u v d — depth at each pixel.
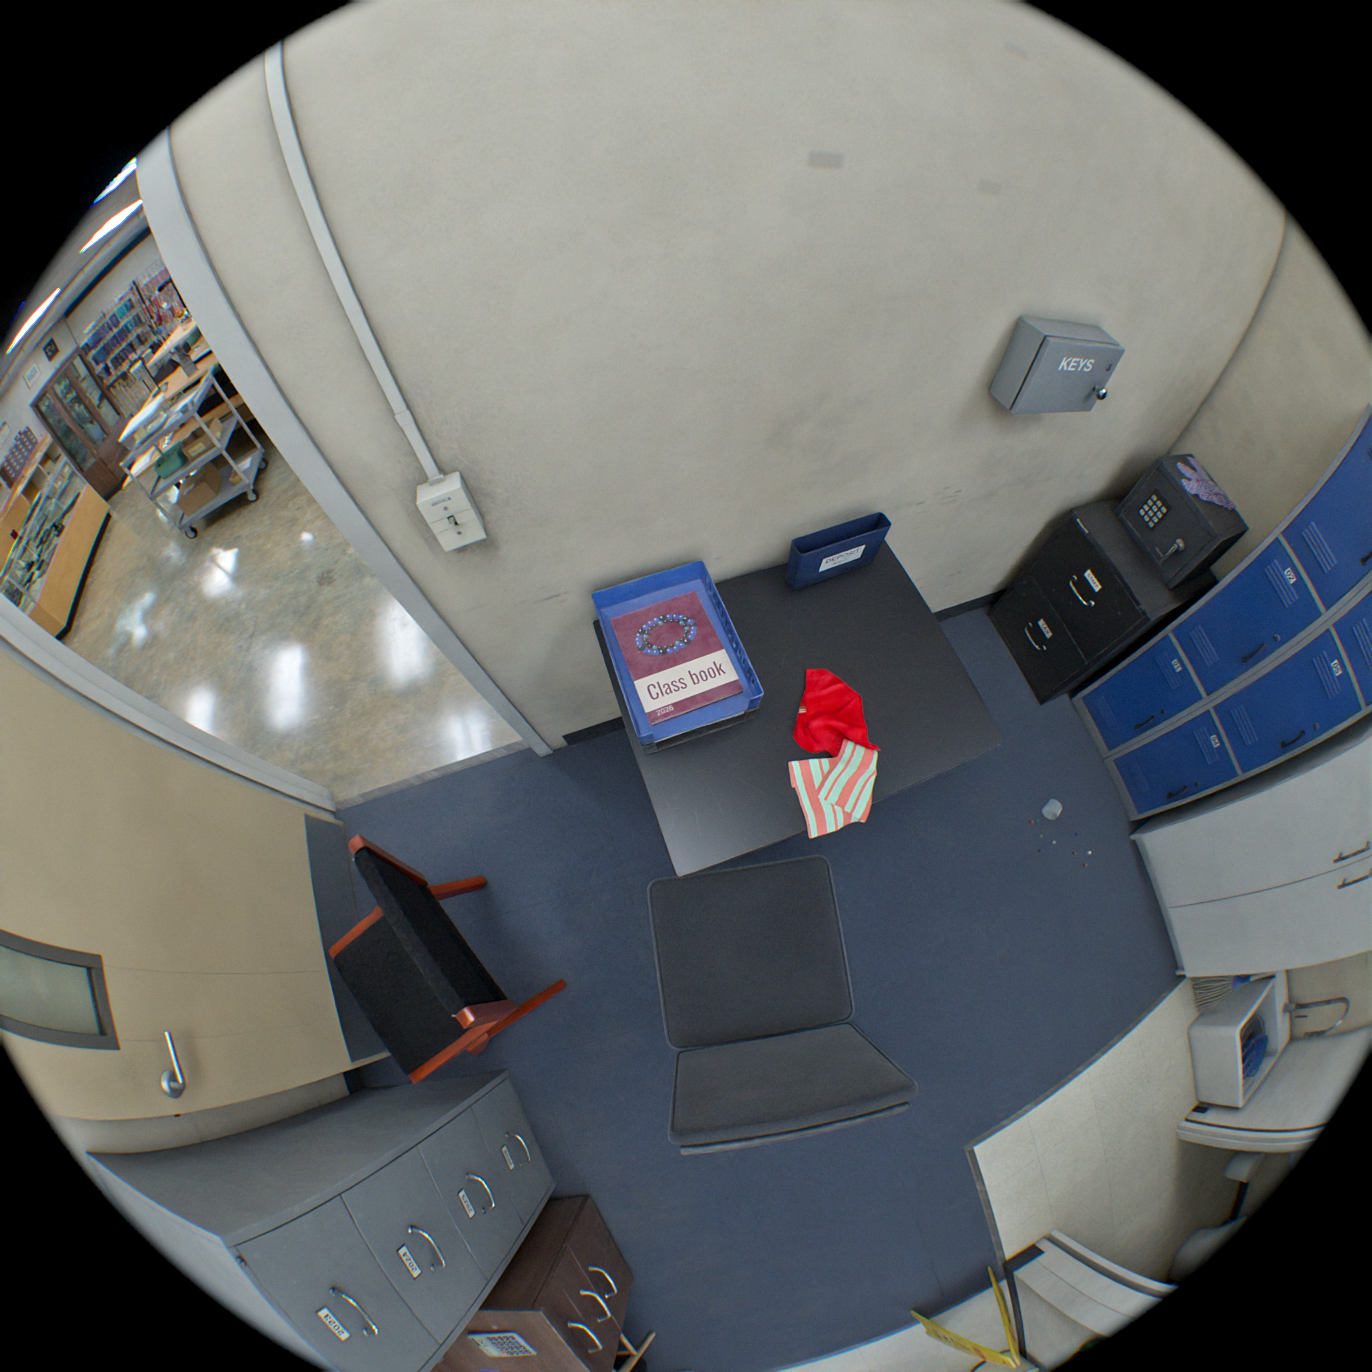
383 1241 0.481
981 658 1.969
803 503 1.089
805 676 1.135
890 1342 0.777
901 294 0.650
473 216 0.395
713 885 1.214
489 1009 0.901
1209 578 1.305
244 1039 0.805
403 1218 0.576
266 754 1.853
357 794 1.785
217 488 2.435
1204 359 0.861
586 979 1.527
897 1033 1.418
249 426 2.998
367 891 1.633
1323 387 0.501
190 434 2.074
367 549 0.760
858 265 0.590
